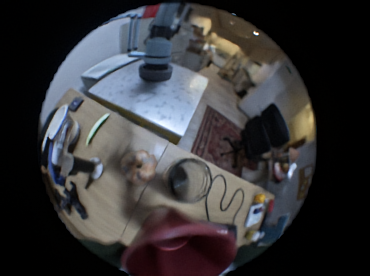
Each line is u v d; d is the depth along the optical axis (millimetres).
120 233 107
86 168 113
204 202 203
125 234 111
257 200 214
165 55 206
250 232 135
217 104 1916
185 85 322
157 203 176
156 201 178
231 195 229
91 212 101
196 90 327
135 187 178
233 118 1901
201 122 1505
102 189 147
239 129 1798
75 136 143
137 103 227
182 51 596
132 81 262
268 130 545
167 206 179
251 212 195
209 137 1424
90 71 245
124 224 126
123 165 171
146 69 244
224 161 1326
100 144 187
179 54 603
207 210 189
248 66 2280
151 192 184
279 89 823
